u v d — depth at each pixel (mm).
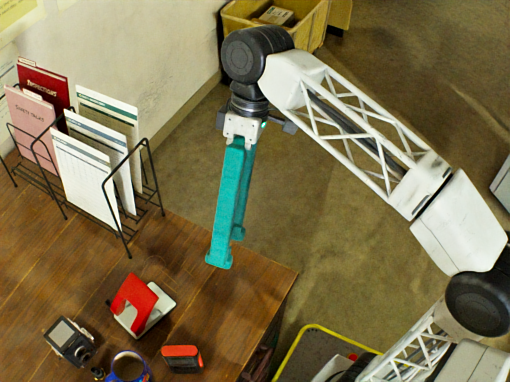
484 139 2690
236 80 683
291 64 619
